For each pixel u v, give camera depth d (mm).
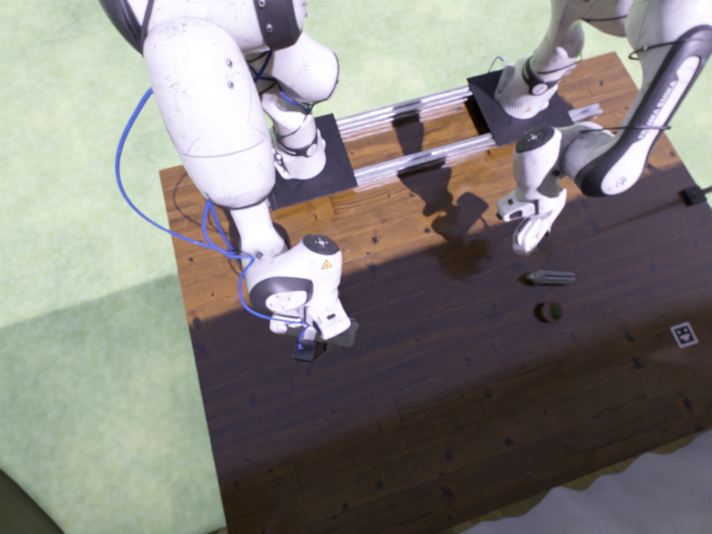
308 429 817
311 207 960
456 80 2102
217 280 903
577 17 710
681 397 851
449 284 912
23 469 1536
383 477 795
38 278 1752
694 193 975
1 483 1479
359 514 775
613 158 496
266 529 765
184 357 1668
